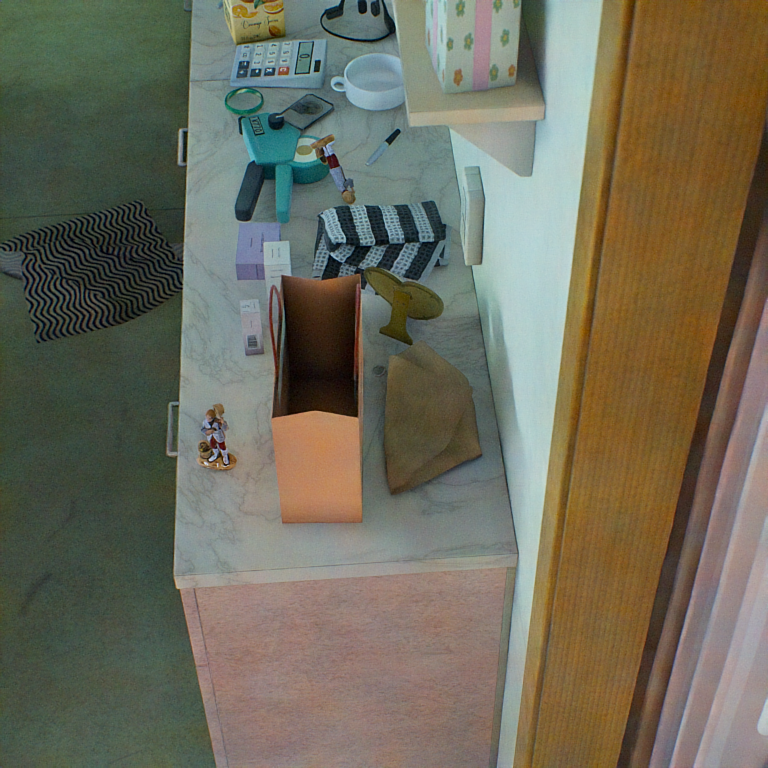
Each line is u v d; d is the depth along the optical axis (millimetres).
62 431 3080
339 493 1752
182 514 1804
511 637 1893
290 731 2054
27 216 3548
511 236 1655
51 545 2879
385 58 2382
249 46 2447
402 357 1957
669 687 1623
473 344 1999
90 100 3863
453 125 1410
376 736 2084
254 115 2286
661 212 1085
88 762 2560
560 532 1395
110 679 2672
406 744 2108
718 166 1056
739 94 1008
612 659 1563
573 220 1248
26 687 2662
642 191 1068
